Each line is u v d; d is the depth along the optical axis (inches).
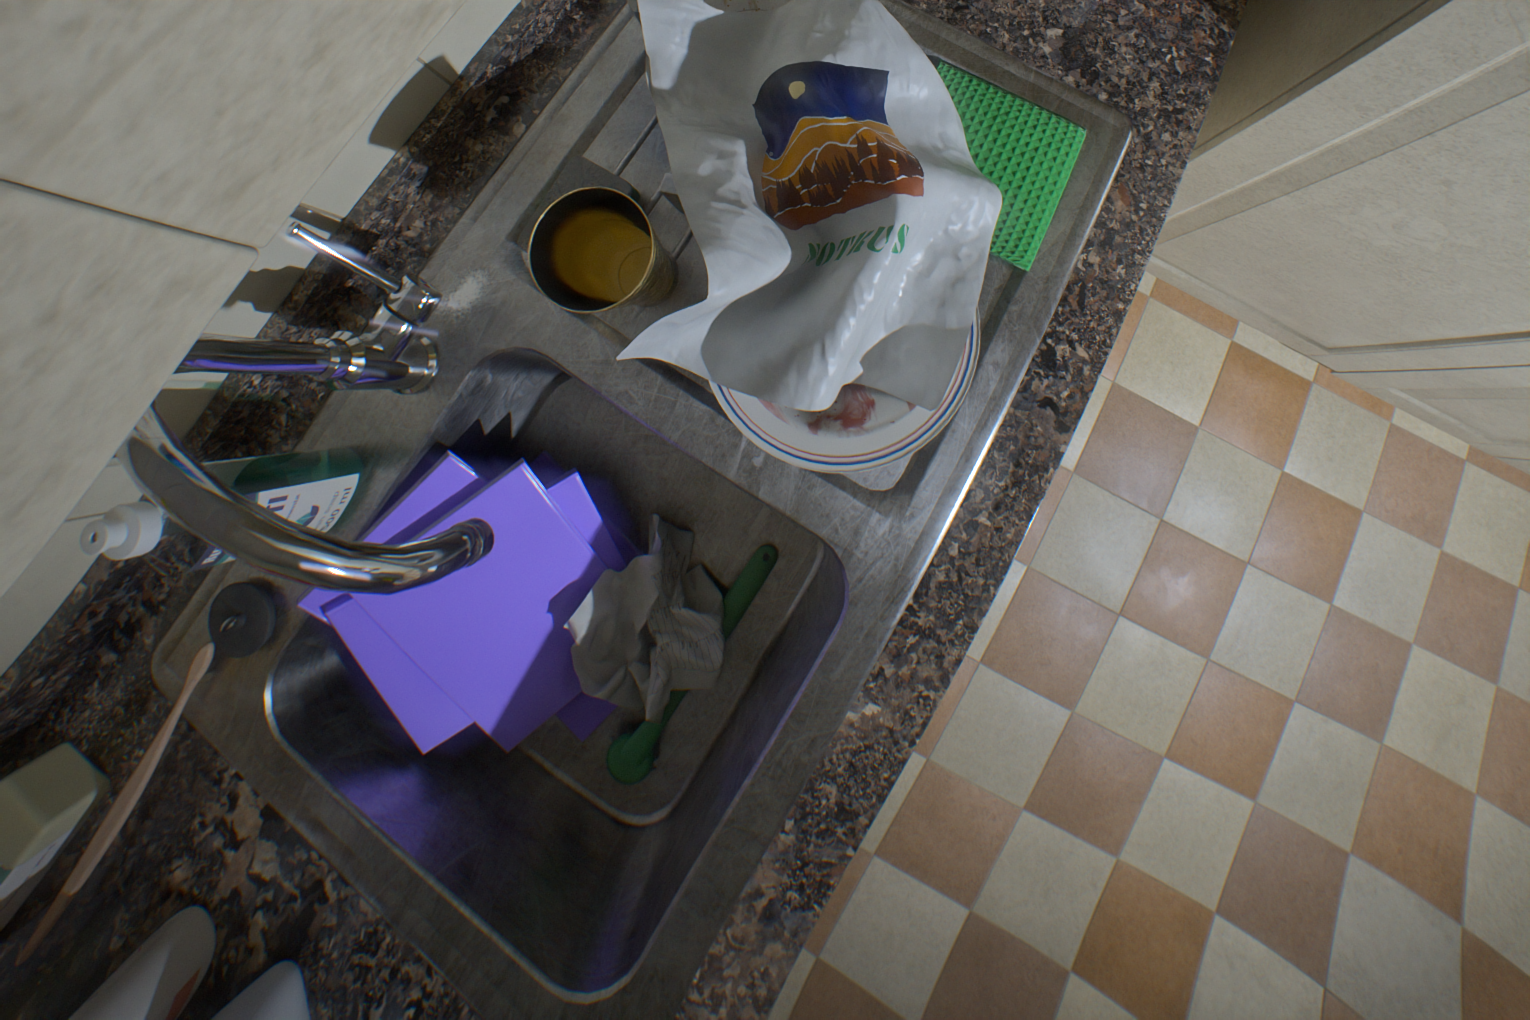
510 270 23.54
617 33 27.23
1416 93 22.60
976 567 19.98
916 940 38.27
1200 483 50.84
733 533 25.94
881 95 24.04
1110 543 49.25
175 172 3.17
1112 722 44.01
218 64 3.16
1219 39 27.30
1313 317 42.82
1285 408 52.95
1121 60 26.92
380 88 4.27
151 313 3.32
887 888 39.64
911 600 19.61
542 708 21.38
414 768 19.07
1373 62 22.63
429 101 23.74
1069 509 50.34
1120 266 23.74
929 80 24.54
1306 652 45.38
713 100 25.48
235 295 19.22
